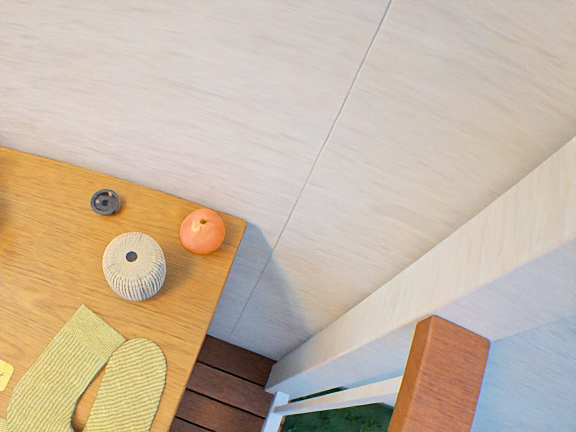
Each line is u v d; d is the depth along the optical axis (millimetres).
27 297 581
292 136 413
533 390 746
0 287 584
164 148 522
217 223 545
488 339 419
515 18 194
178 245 587
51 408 546
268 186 519
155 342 567
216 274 579
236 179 532
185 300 575
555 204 248
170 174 579
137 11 321
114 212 592
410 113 318
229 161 499
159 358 559
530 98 242
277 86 355
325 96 343
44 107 514
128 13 326
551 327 513
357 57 289
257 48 320
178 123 463
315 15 267
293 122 393
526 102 247
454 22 221
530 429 988
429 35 241
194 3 295
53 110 515
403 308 499
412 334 502
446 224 435
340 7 252
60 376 558
